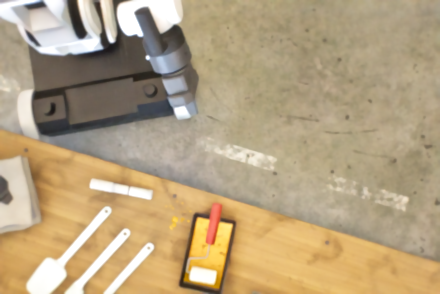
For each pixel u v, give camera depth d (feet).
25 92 7.126
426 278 4.539
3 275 4.627
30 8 5.221
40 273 4.573
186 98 4.349
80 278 4.582
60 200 4.653
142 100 6.892
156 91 6.856
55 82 7.076
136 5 4.086
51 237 4.636
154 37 4.028
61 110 6.911
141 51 7.072
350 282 4.552
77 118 6.969
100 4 7.122
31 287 4.568
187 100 4.359
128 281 4.598
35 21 5.250
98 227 4.631
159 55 4.198
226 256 4.568
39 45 5.555
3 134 4.698
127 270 4.580
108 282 4.602
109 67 7.070
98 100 6.976
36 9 5.254
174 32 4.183
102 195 4.646
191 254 4.577
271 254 4.582
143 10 3.955
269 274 4.573
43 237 4.638
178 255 4.601
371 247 4.565
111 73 7.065
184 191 4.631
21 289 4.617
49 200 4.655
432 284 4.534
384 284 4.544
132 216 4.629
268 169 7.502
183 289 4.583
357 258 4.562
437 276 4.537
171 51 4.187
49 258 4.566
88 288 4.603
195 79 4.522
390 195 7.440
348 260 4.563
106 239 4.624
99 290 4.600
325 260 4.568
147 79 6.908
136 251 4.611
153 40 4.037
